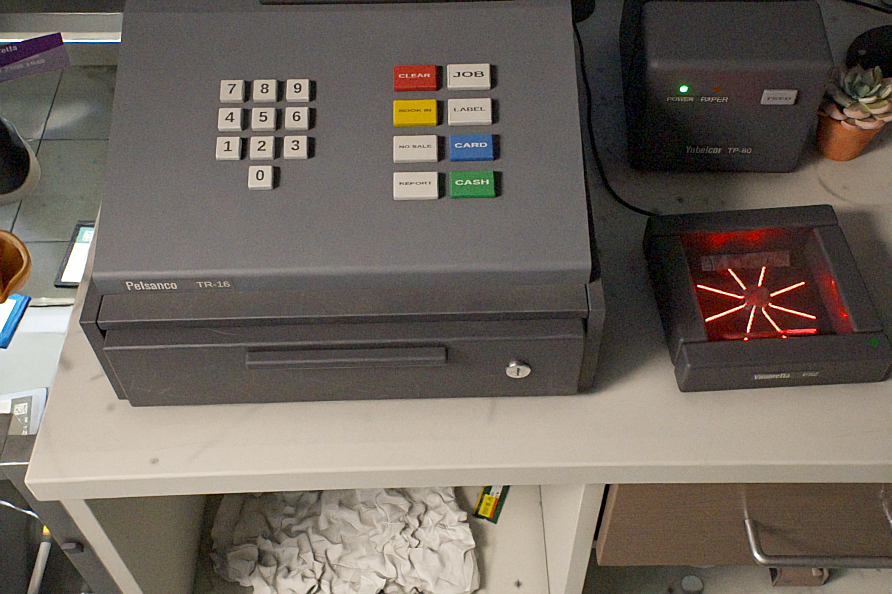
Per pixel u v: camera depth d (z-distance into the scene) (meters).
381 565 1.123
